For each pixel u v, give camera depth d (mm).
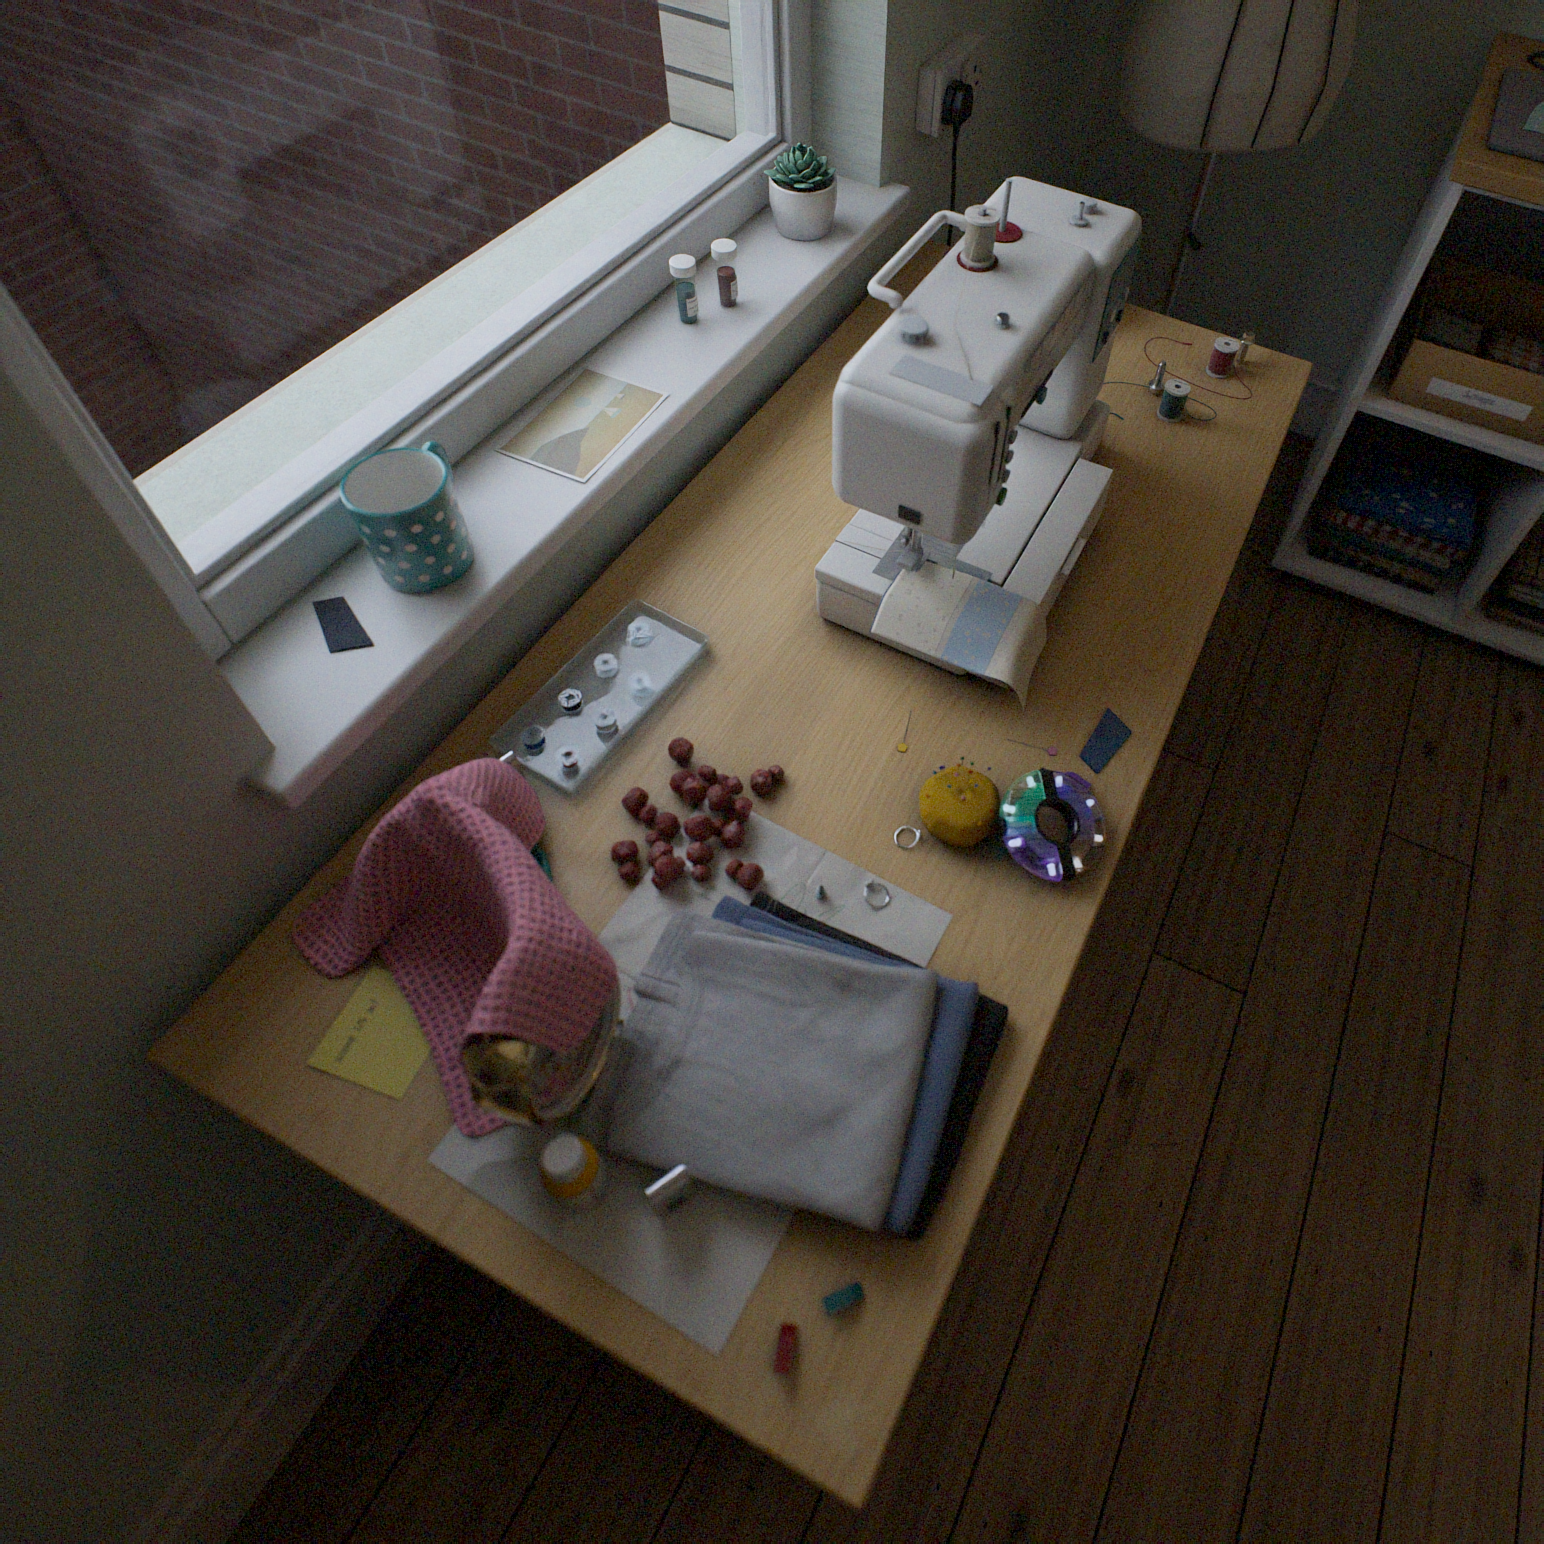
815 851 890
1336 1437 1263
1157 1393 1277
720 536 1118
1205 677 1996
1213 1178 1436
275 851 834
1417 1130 1496
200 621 808
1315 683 2007
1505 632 2035
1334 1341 1325
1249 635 2073
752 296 1214
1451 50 1866
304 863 870
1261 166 2140
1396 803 1846
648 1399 1237
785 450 1213
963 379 836
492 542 940
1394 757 1911
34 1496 861
